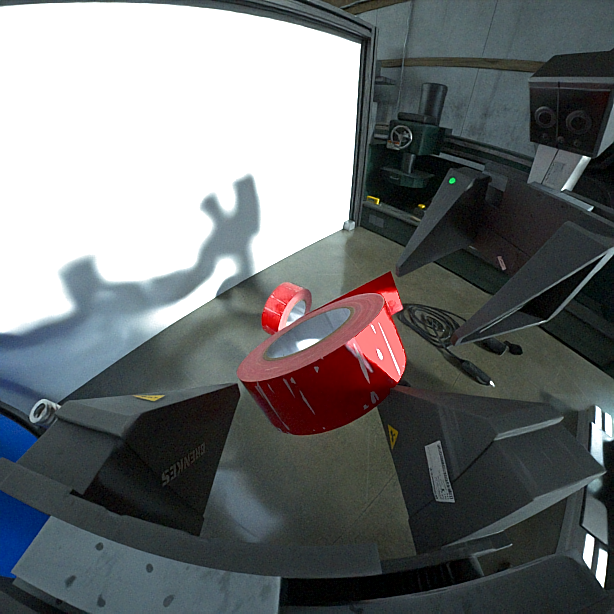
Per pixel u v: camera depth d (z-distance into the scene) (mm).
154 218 323
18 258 194
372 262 596
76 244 249
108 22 127
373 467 275
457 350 397
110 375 380
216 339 441
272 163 417
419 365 383
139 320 404
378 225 1619
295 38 263
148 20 148
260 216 482
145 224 317
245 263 534
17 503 120
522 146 1309
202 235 411
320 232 663
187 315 489
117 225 283
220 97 269
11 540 103
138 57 168
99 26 125
